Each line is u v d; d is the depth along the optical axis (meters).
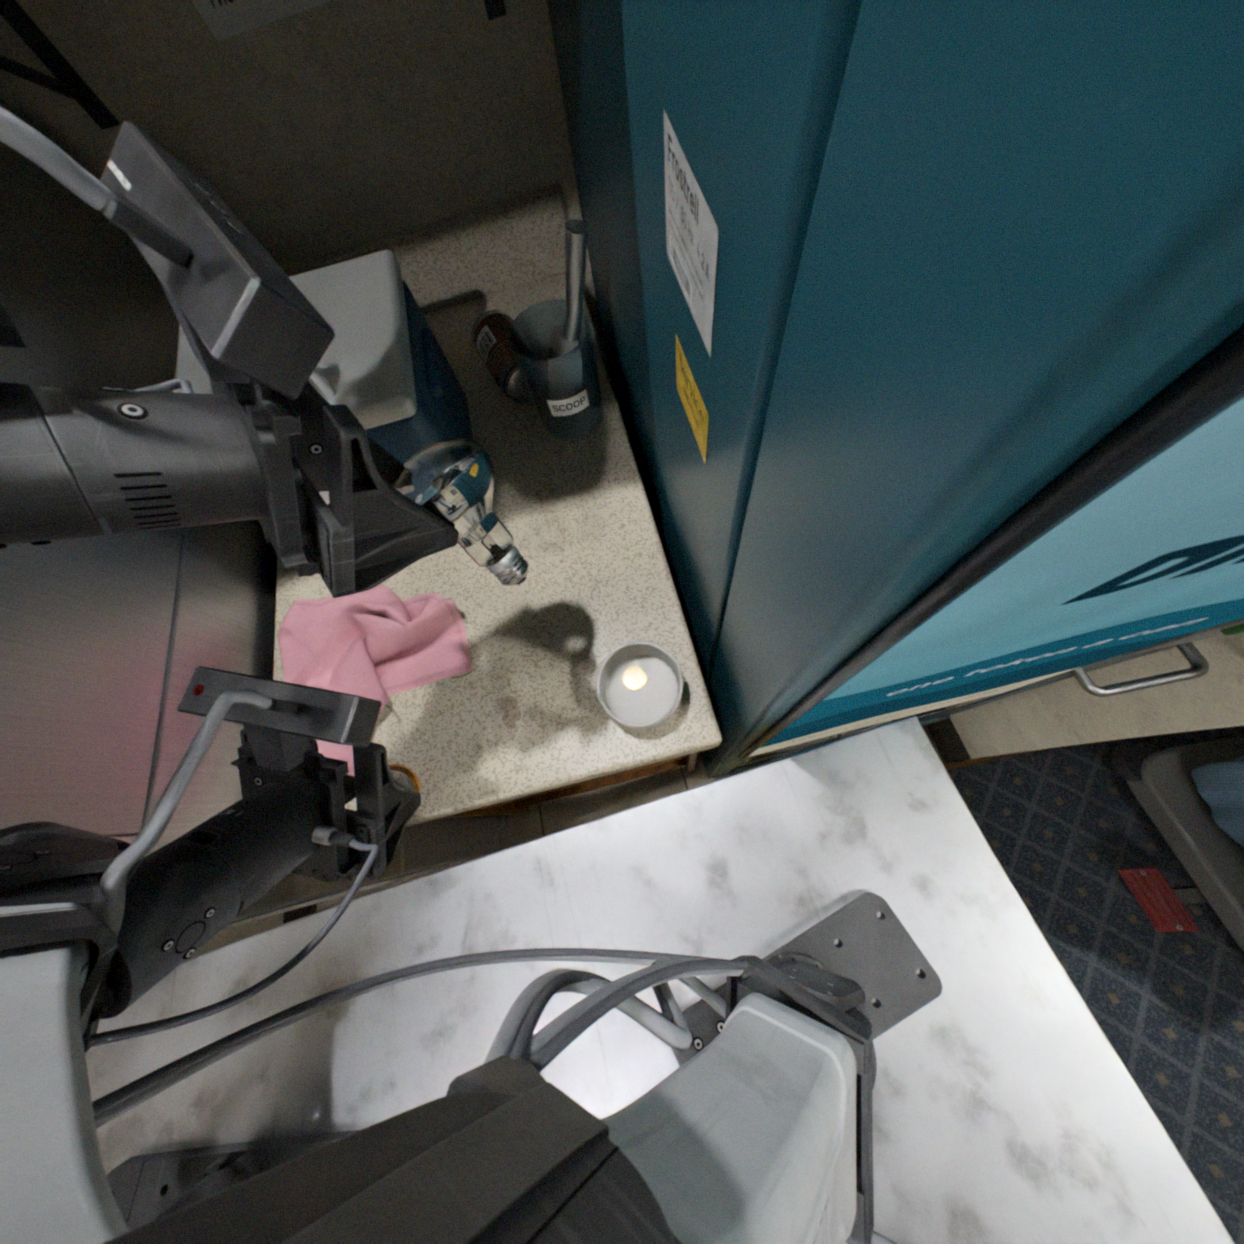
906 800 0.419
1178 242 0.065
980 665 0.346
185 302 0.171
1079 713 0.826
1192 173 0.062
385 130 0.596
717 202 0.194
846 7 0.111
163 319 0.598
